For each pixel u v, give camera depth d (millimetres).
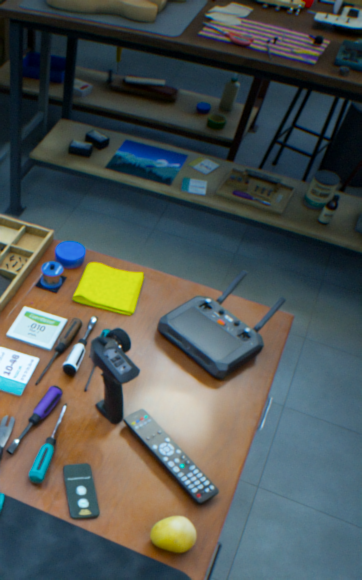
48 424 1064
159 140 2890
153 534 901
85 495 977
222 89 3170
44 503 980
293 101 2332
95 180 2472
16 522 959
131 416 1042
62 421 1066
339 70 1567
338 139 2594
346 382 2058
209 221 2541
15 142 2283
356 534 1750
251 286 2321
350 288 2311
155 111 2694
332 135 2474
